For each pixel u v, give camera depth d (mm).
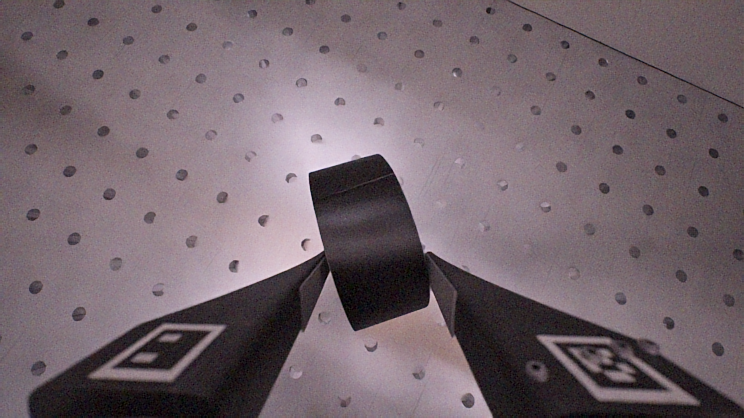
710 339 237
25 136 253
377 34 293
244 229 242
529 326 67
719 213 262
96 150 253
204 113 265
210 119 264
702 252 253
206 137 262
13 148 250
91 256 233
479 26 299
